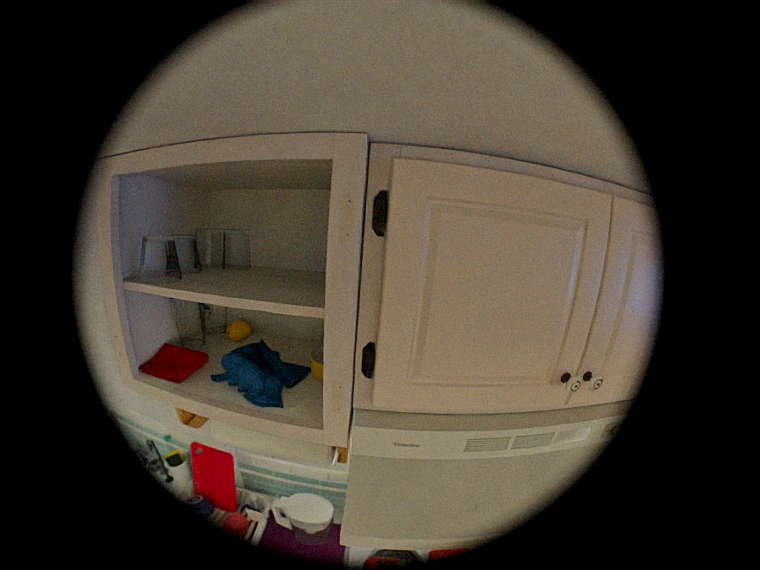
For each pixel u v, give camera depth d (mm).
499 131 221
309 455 393
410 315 310
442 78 151
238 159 280
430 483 295
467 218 285
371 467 318
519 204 277
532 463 305
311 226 612
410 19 99
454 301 303
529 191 273
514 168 288
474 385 323
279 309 333
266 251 631
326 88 177
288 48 126
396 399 332
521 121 191
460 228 288
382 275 324
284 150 276
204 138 277
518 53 109
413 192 284
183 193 506
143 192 389
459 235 289
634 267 276
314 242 618
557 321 298
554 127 185
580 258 284
